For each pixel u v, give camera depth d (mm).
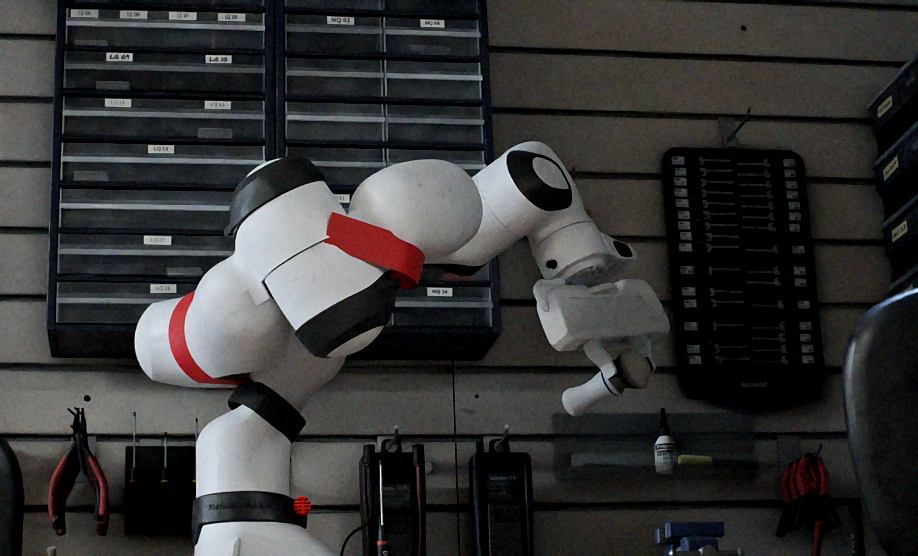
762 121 2923
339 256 1950
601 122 2876
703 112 2909
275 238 1950
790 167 2884
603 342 2318
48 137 2726
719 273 2809
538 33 2905
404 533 2561
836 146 2930
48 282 2508
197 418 2622
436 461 2674
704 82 2926
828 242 2889
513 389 2725
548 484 2690
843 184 2913
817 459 2665
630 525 2691
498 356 2736
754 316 2797
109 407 2621
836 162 2921
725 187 2855
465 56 2708
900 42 3006
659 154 2876
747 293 2807
